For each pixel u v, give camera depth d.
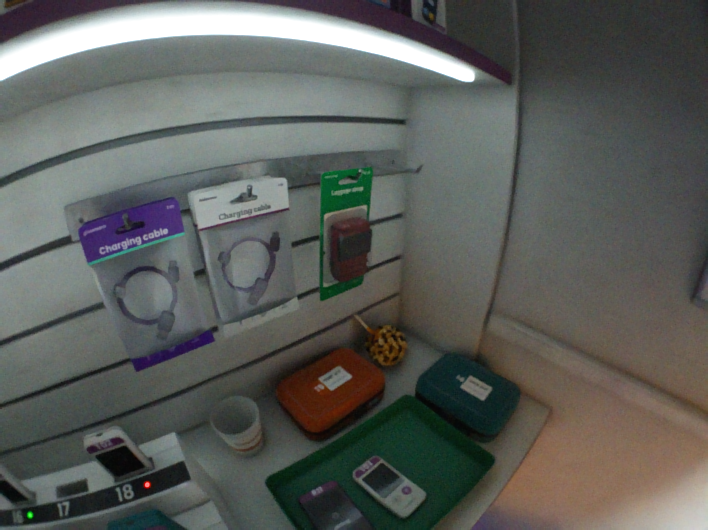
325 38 0.207
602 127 0.297
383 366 0.634
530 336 0.470
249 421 0.456
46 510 0.110
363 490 0.368
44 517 0.099
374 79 0.442
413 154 0.571
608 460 0.362
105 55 0.137
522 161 0.423
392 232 0.631
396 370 0.621
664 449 0.254
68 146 0.212
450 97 0.463
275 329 0.510
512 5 0.301
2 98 0.087
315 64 0.327
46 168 0.204
